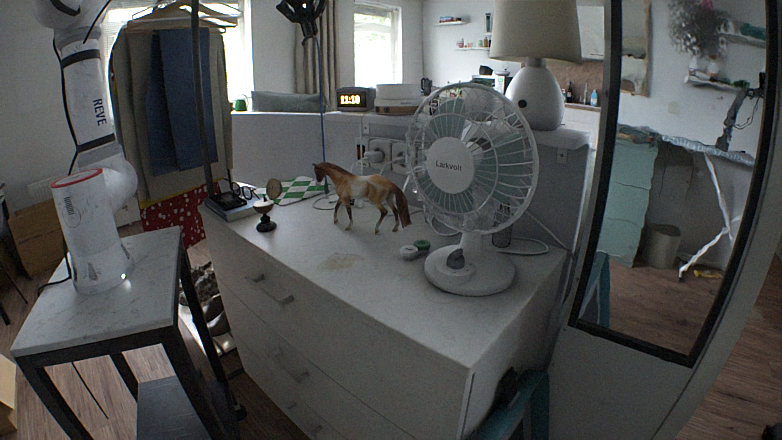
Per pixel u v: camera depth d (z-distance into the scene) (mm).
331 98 4241
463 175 474
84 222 480
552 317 771
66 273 561
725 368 1070
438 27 5133
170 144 1065
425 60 5498
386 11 4729
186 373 509
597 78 3839
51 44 1806
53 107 1999
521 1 503
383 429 614
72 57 473
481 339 453
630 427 603
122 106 903
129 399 1055
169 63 949
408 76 5366
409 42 5182
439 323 489
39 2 328
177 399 774
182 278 832
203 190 1493
